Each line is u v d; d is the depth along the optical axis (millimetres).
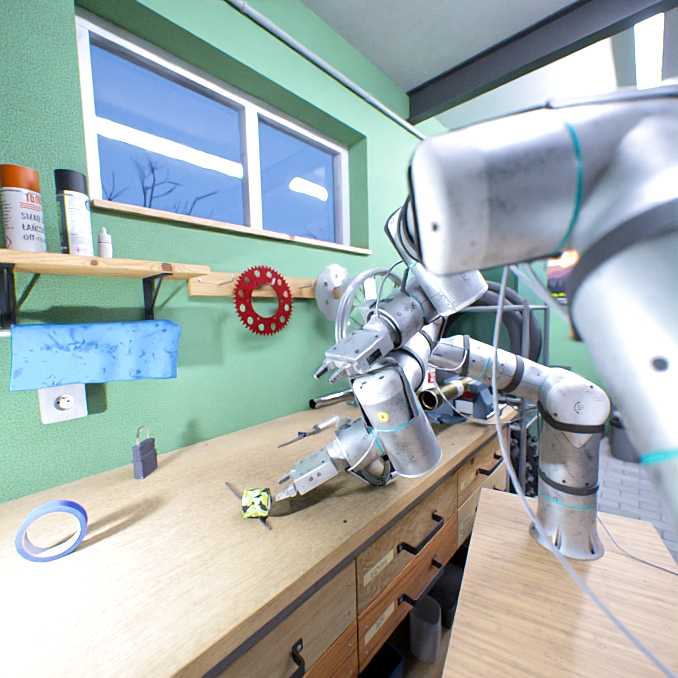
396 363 607
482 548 824
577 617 633
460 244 221
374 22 1462
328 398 1484
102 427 915
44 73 799
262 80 1270
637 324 150
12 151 765
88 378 807
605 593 684
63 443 854
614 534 860
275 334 1261
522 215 208
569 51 1449
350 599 664
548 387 820
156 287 918
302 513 704
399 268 1965
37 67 789
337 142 1727
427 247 245
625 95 201
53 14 806
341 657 651
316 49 1427
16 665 406
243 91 1326
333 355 620
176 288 1044
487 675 537
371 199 1745
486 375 894
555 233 218
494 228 213
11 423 782
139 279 967
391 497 755
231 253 1176
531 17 1456
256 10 1209
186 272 867
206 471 905
